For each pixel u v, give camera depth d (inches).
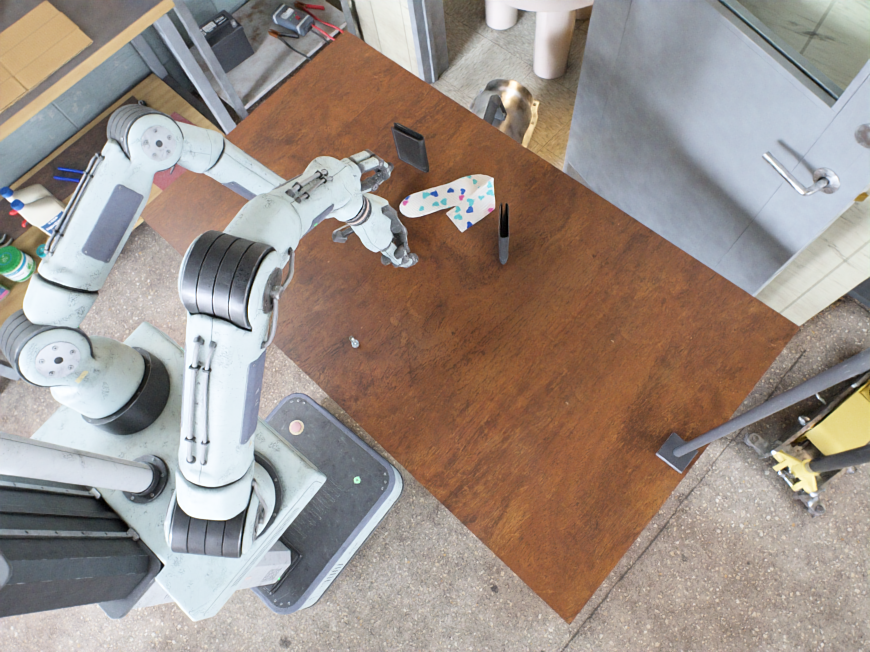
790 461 70.03
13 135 91.88
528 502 47.52
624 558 74.43
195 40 83.24
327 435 73.74
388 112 63.10
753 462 76.79
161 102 98.30
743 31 46.43
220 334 26.29
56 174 95.20
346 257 57.36
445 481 48.81
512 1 87.17
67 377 39.41
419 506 79.39
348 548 69.95
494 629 73.19
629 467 47.63
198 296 25.34
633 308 52.35
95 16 69.94
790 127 47.32
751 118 50.42
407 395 51.77
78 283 38.15
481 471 48.78
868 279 78.13
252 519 33.41
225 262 25.13
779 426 78.01
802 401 78.82
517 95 84.29
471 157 59.90
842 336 81.29
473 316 53.74
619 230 55.20
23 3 72.17
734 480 76.27
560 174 58.05
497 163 59.31
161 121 38.10
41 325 37.76
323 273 57.01
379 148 61.55
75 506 39.62
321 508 70.59
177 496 32.24
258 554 41.60
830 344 81.08
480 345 52.68
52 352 38.00
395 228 45.44
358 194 40.34
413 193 59.13
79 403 40.98
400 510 79.48
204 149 41.18
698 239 66.84
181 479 30.80
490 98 80.35
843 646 68.64
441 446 49.87
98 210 37.78
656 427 48.51
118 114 38.32
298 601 67.27
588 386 50.32
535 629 72.70
